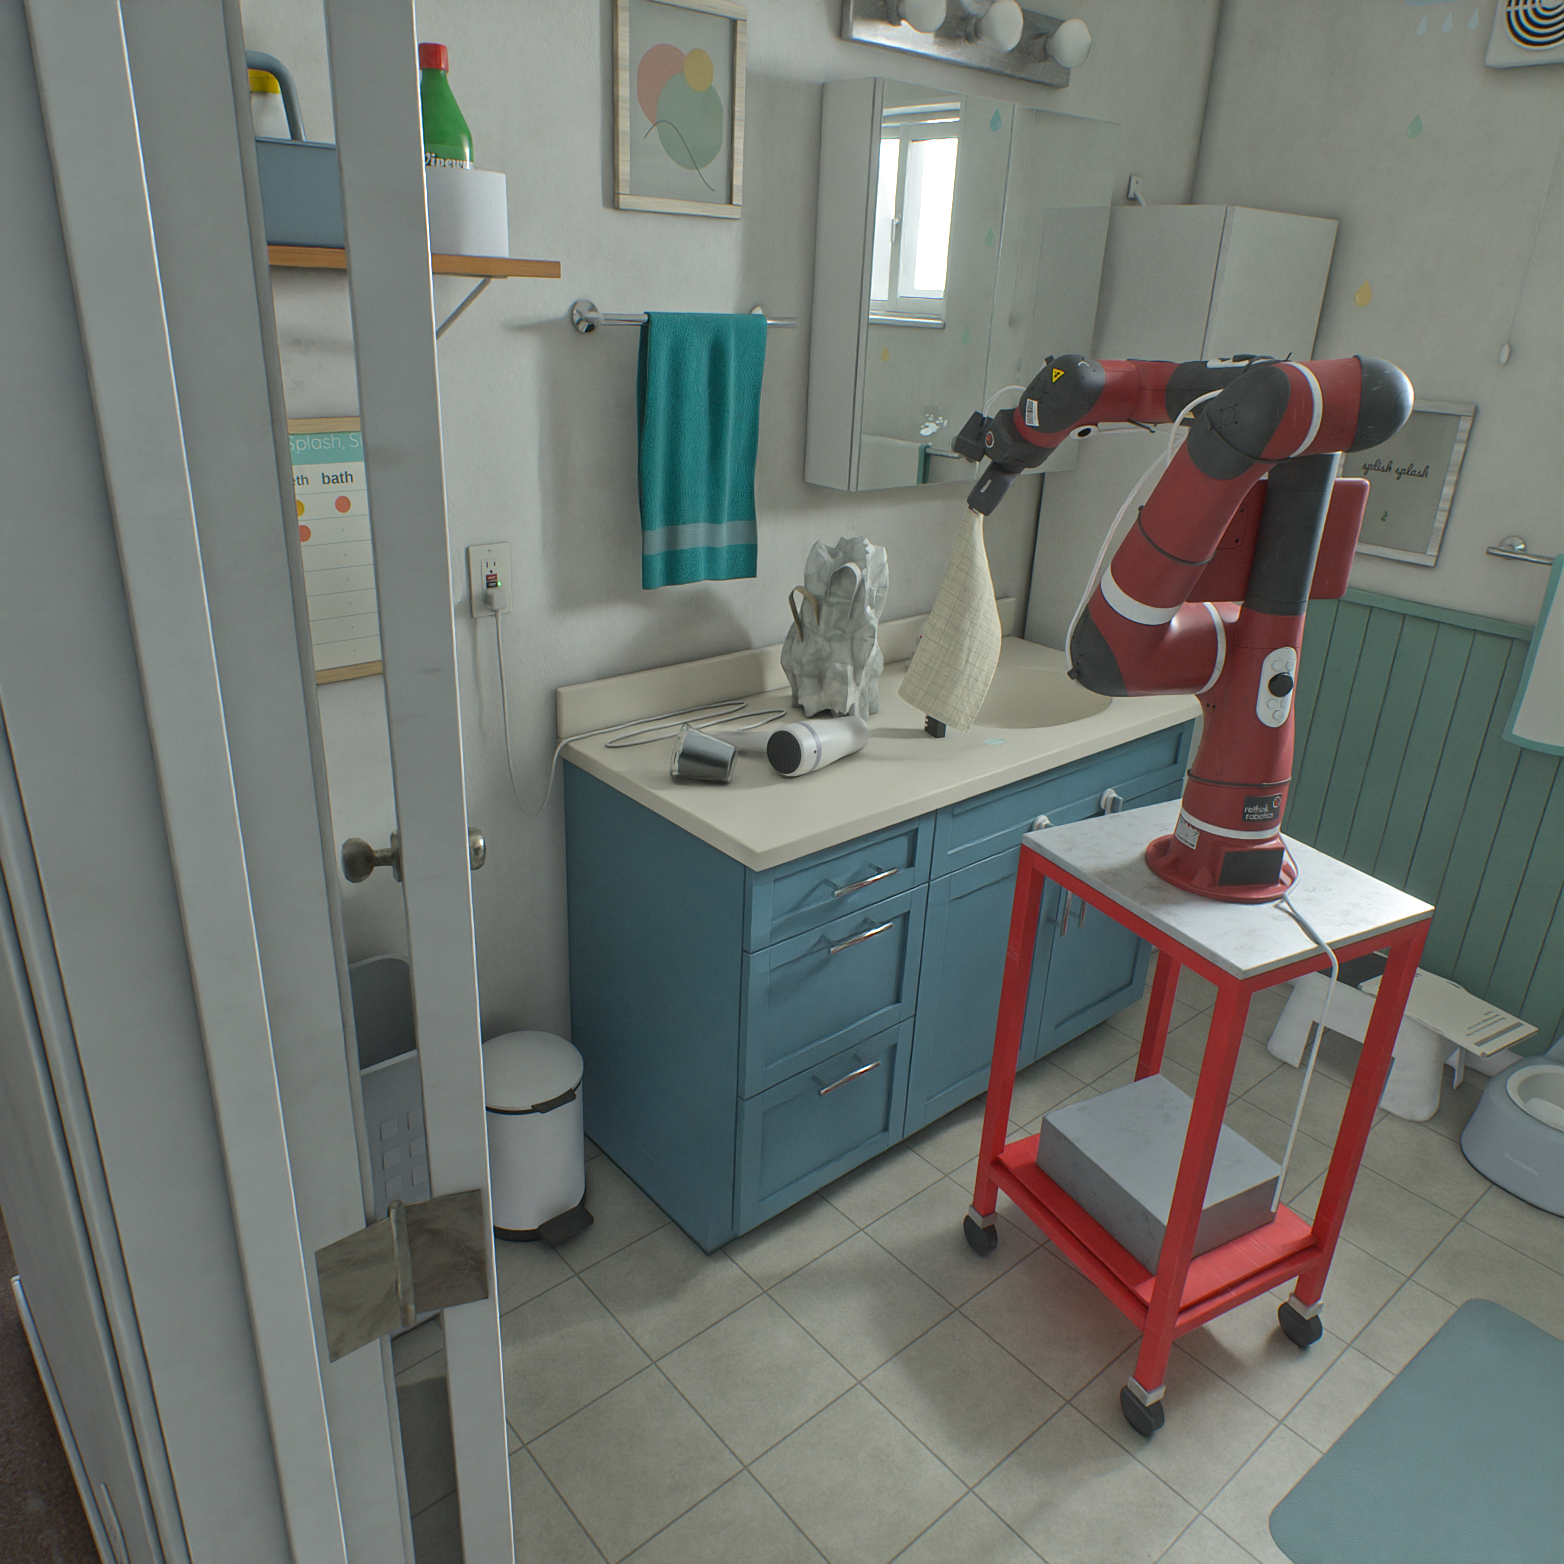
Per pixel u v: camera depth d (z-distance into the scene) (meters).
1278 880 1.671
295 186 1.285
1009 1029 1.929
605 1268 2.049
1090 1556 1.619
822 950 1.904
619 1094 2.207
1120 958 2.606
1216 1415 1.833
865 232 2.000
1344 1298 2.060
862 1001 2.021
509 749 1.977
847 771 1.974
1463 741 2.556
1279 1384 1.890
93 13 0.428
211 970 0.574
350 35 0.491
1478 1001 2.534
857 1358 1.900
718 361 1.920
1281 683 1.573
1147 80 2.521
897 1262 2.091
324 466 1.651
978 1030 2.305
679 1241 2.113
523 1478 1.687
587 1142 2.342
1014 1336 1.954
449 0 1.571
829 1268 2.071
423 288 0.535
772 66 1.920
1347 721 2.738
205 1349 0.653
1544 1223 2.253
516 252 1.740
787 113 1.966
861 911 1.926
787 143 1.985
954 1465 1.735
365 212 0.516
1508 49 2.188
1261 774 1.616
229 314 0.498
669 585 2.009
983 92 2.232
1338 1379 1.904
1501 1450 1.792
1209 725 1.662
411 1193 1.804
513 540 1.887
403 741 0.610
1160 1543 1.640
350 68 0.495
